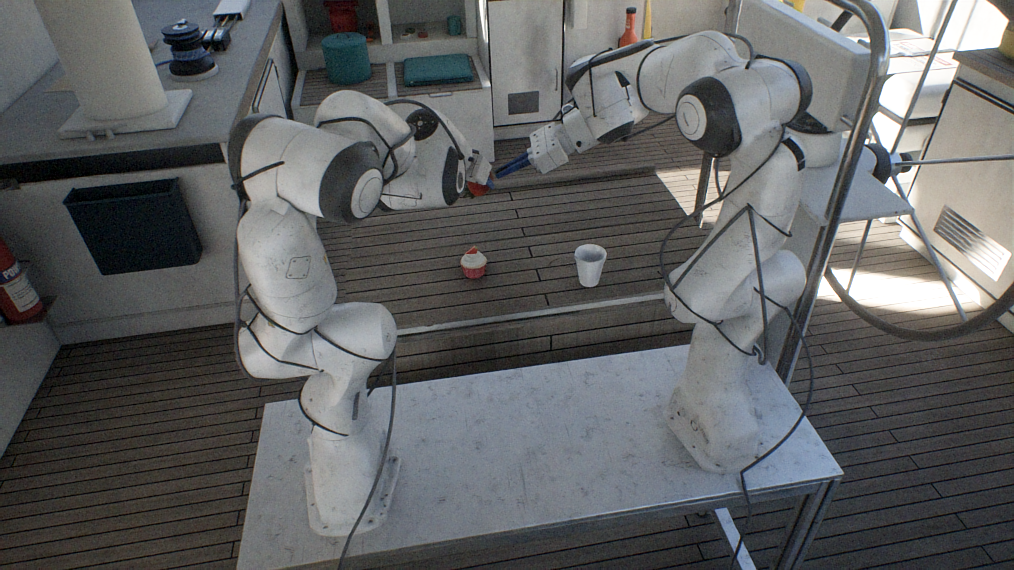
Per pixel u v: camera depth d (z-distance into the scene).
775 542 1.863
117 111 2.251
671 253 1.733
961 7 3.280
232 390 2.393
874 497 1.967
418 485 1.239
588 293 1.611
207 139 2.216
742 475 1.220
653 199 1.954
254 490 1.241
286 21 3.781
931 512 1.923
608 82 1.305
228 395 2.374
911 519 1.907
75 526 1.972
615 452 1.285
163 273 2.498
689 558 1.834
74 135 2.220
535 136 1.501
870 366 2.391
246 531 1.174
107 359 2.543
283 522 1.186
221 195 2.347
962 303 2.650
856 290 2.735
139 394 2.392
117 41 2.136
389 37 3.705
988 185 2.446
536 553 1.859
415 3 3.998
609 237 1.801
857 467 2.052
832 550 1.839
